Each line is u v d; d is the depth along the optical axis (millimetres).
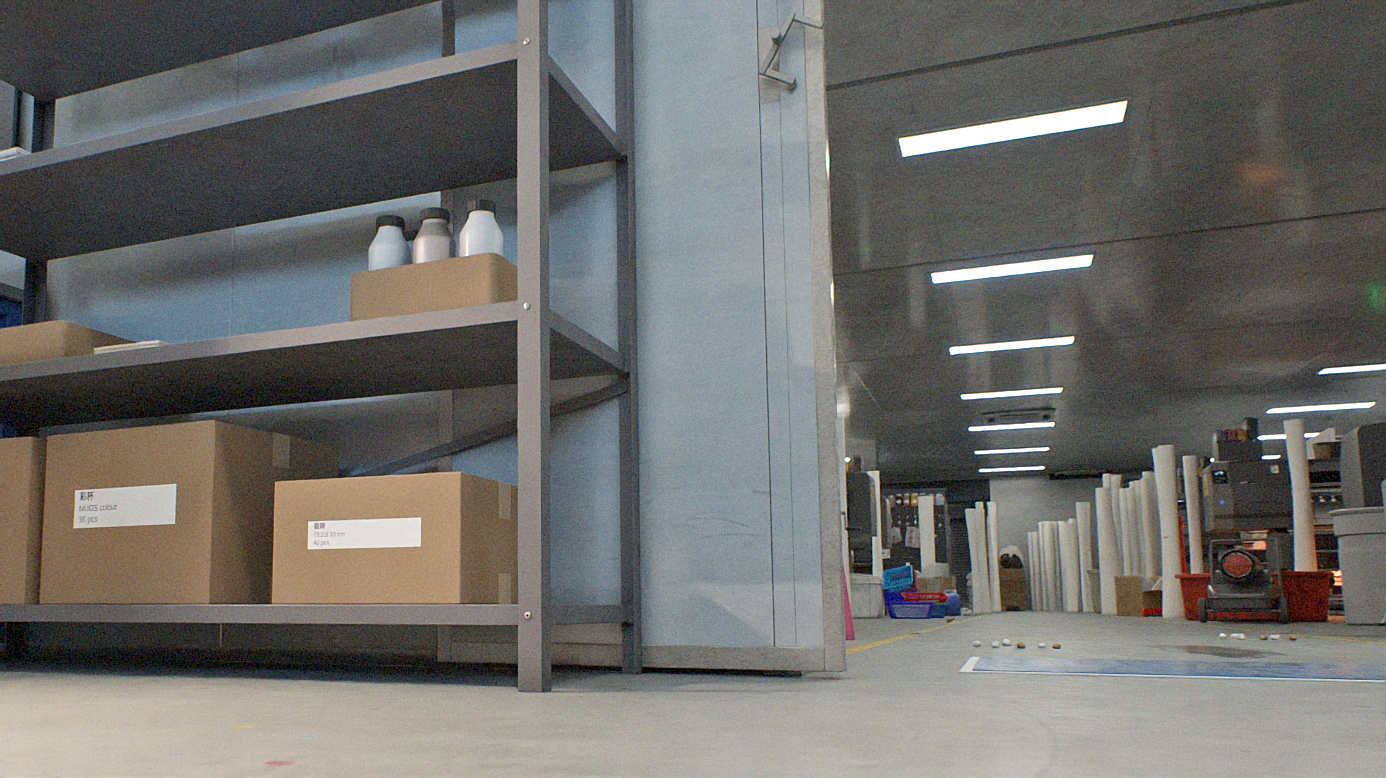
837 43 5401
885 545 12756
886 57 5540
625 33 2051
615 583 1964
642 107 2038
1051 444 18883
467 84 1723
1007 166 6918
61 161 2022
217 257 2497
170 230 2393
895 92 5918
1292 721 1138
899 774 779
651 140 2024
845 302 10026
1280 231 8122
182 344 1855
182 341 2515
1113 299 9929
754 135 1944
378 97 1767
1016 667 2035
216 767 811
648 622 1932
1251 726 1090
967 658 2478
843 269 9040
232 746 932
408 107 1803
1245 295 9802
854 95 5953
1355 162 6856
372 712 1227
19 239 2451
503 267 1780
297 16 2275
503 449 2084
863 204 7573
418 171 2069
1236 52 5491
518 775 773
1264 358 12300
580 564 1996
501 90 1743
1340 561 6825
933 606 10219
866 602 9861
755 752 895
